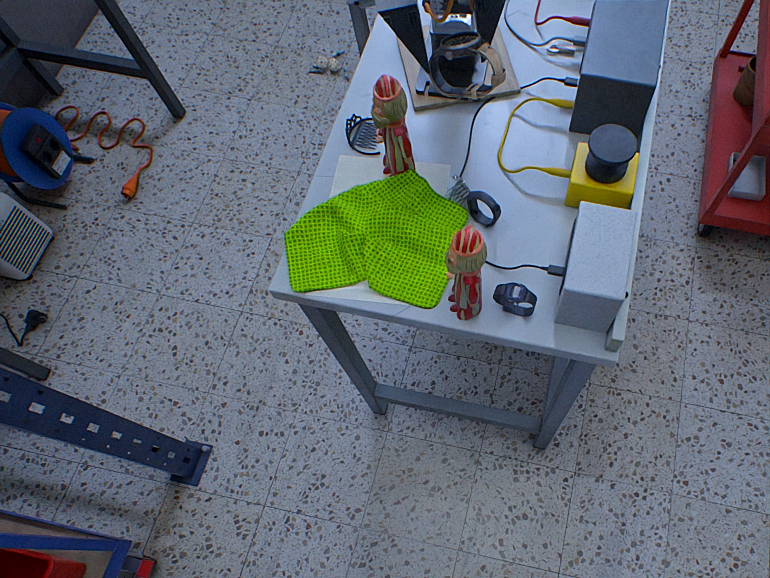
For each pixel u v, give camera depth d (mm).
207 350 1649
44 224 1725
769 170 1686
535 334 819
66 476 1517
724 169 1686
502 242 874
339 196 885
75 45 2064
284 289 841
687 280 1746
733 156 1685
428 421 1580
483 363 1643
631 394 1614
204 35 2092
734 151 1710
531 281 850
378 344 1661
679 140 1939
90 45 2069
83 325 1673
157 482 1513
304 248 863
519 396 1608
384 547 1460
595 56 850
